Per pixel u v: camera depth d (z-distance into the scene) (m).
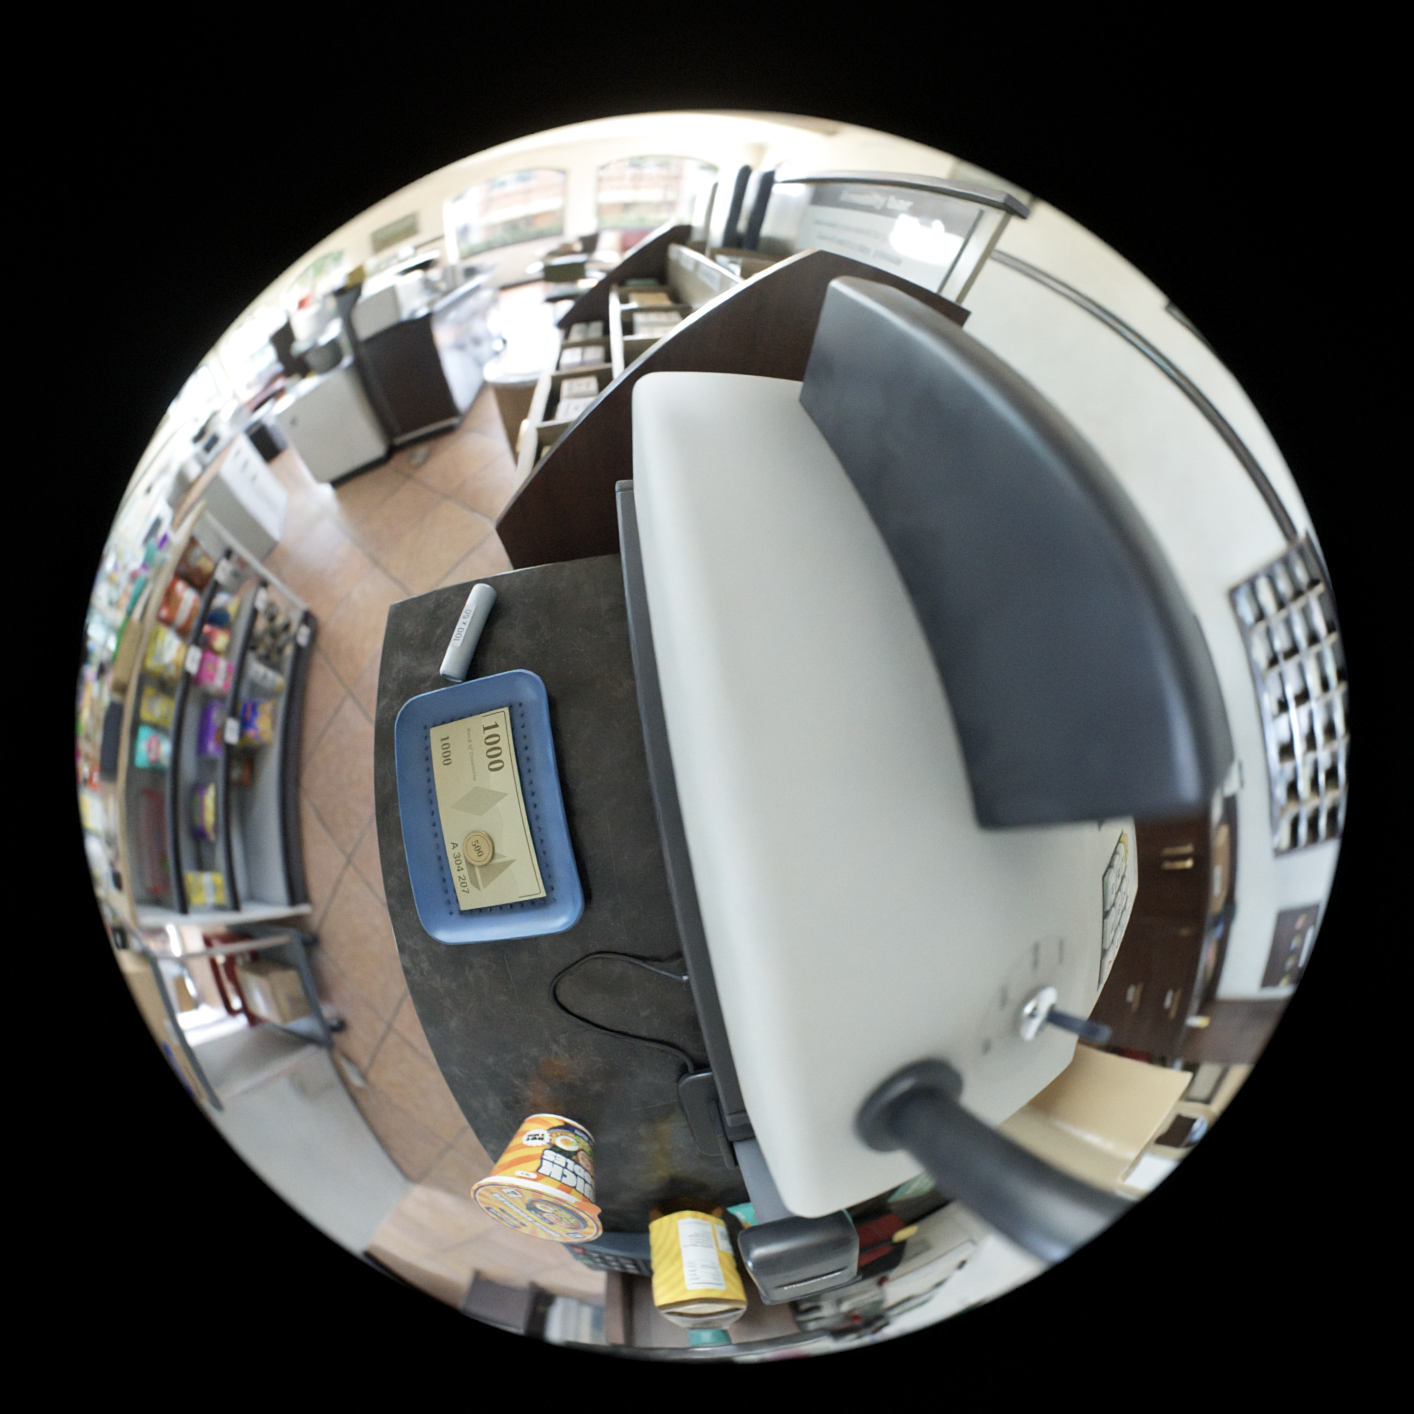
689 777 0.117
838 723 0.098
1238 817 0.427
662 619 0.128
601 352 0.483
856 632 0.106
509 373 0.693
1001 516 0.065
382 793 0.248
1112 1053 0.607
